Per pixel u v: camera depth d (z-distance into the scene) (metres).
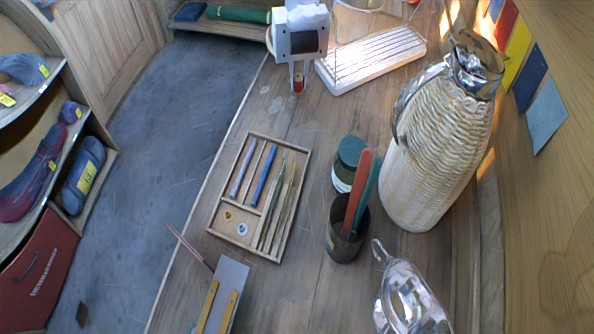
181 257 0.469
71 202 1.278
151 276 1.302
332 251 0.447
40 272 0.989
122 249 1.361
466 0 0.589
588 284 0.150
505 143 0.355
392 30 0.756
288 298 0.441
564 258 0.176
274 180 0.532
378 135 0.609
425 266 0.465
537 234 0.234
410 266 0.386
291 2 0.463
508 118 0.352
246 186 0.537
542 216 0.229
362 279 0.456
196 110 1.872
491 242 0.377
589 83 0.173
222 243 0.485
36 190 0.963
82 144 1.436
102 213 1.463
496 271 0.342
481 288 0.376
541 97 0.250
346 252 0.421
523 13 0.292
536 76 0.263
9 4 0.795
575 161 0.178
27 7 0.767
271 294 0.444
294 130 0.613
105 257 1.327
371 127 0.620
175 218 1.470
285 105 0.650
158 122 1.823
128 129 1.799
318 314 0.429
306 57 0.562
